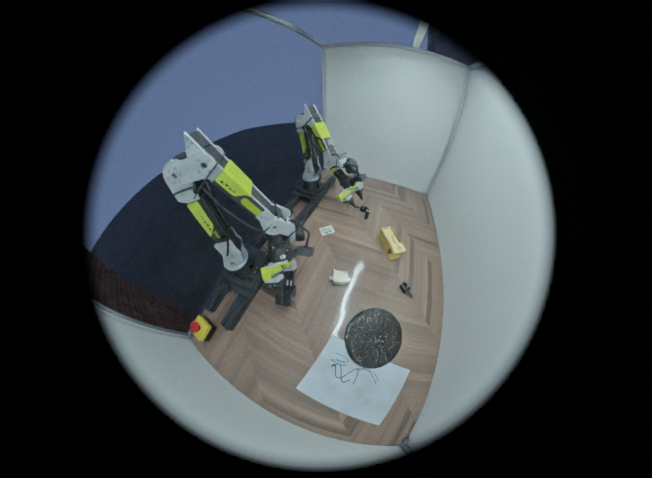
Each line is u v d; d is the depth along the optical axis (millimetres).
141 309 484
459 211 431
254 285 424
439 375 200
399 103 519
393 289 444
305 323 388
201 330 301
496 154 192
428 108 455
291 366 299
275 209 340
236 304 387
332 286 468
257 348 329
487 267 224
